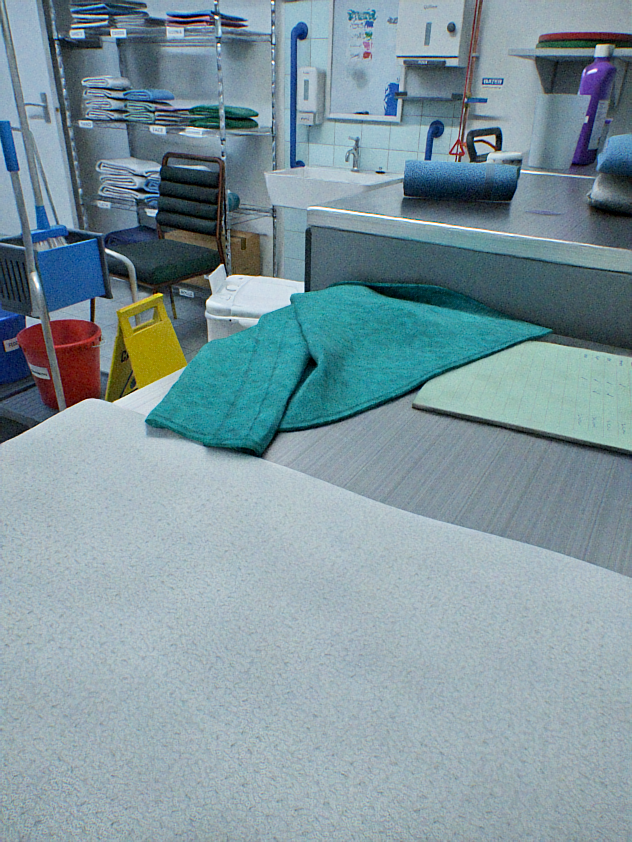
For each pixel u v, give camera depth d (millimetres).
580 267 692
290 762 245
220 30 2545
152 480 416
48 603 316
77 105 3736
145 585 329
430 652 296
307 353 594
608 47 1361
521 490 425
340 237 838
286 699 271
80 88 3667
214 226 2743
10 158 1560
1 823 222
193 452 447
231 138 3251
